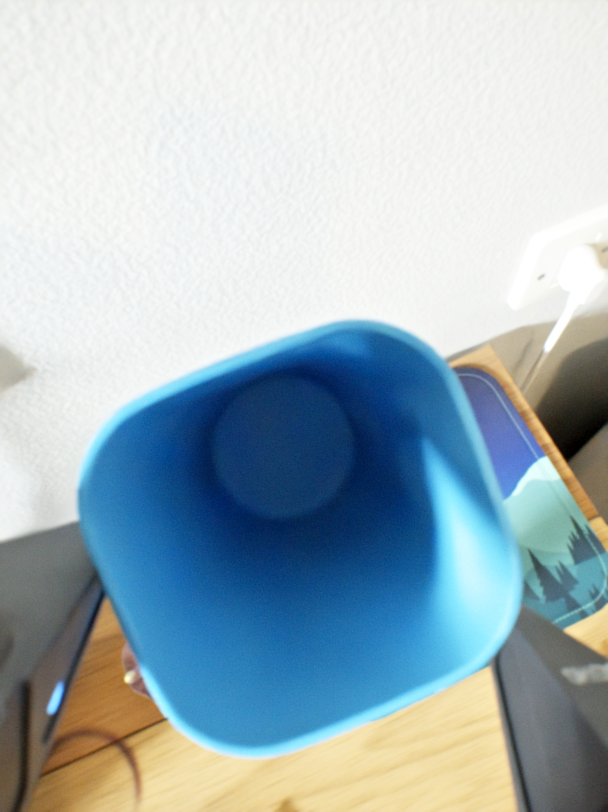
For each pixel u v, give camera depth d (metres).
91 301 0.258
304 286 0.314
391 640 0.113
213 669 0.111
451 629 0.108
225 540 0.160
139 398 0.090
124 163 0.206
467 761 0.356
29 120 0.180
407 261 0.333
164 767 0.370
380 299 0.357
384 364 0.114
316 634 0.124
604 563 0.388
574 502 0.405
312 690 0.107
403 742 0.363
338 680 0.108
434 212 0.304
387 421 0.143
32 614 0.076
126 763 0.373
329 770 0.361
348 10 0.191
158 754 0.373
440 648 0.105
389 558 0.141
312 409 0.190
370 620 0.122
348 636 0.120
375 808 0.351
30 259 0.225
